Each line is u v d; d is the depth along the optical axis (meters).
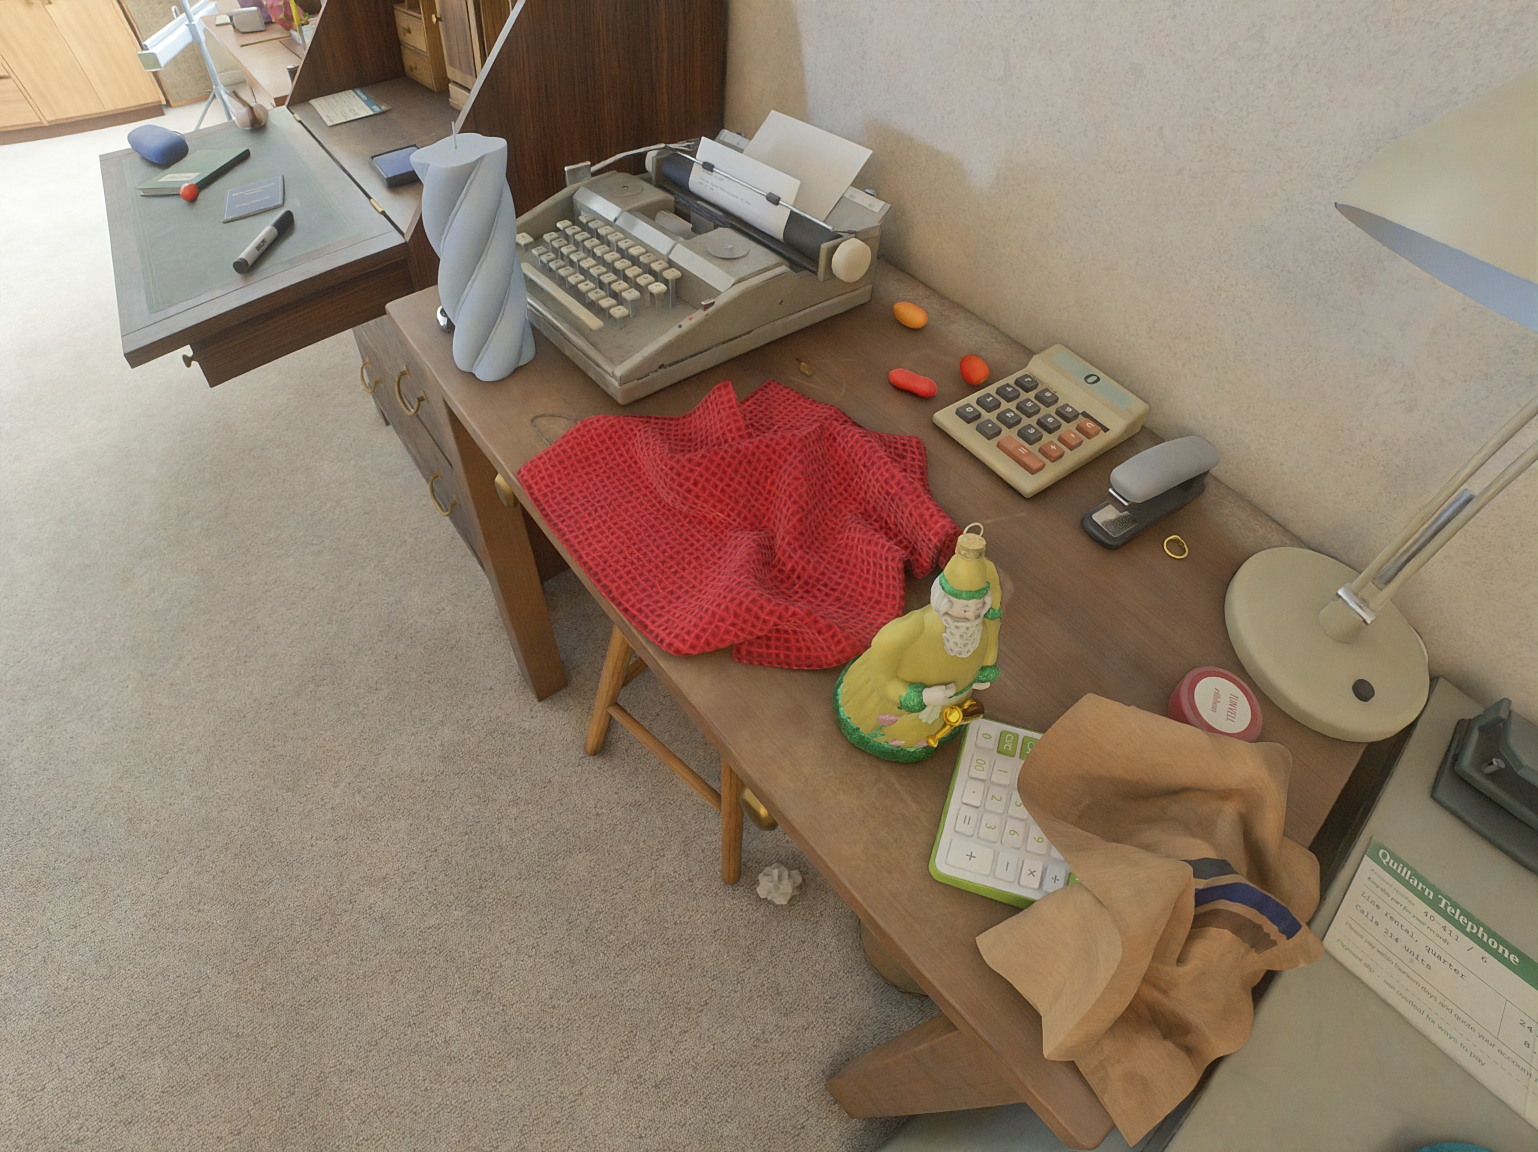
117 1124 0.784
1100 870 0.310
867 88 0.745
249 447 1.644
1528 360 0.402
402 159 0.917
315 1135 0.799
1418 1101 0.324
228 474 1.581
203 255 0.772
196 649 1.269
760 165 0.670
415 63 1.191
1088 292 0.663
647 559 0.520
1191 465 0.543
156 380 1.819
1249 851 0.367
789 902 1.062
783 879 1.047
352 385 1.808
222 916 0.965
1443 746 0.467
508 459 0.584
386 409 1.576
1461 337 0.426
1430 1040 0.342
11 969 0.884
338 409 1.744
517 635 1.107
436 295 0.746
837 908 1.059
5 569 1.359
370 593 1.385
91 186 2.791
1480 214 0.148
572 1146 0.825
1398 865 0.406
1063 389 0.649
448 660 1.300
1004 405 0.636
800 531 0.523
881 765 0.431
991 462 0.594
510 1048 0.899
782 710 0.452
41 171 2.913
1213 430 0.621
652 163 0.762
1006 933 0.345
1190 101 0.499
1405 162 0.168
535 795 1.149
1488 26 0.355
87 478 1.555
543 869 1.072
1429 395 0.457
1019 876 0.378
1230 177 0.505
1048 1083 0.317
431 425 1.142
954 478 0.594
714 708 0.451
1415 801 0.438
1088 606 0.516
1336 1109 0.321
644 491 0.563
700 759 1.208
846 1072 0.787
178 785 1.092
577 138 0.828
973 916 0.374
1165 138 0.531
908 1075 0.544
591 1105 0.861
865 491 0.556
